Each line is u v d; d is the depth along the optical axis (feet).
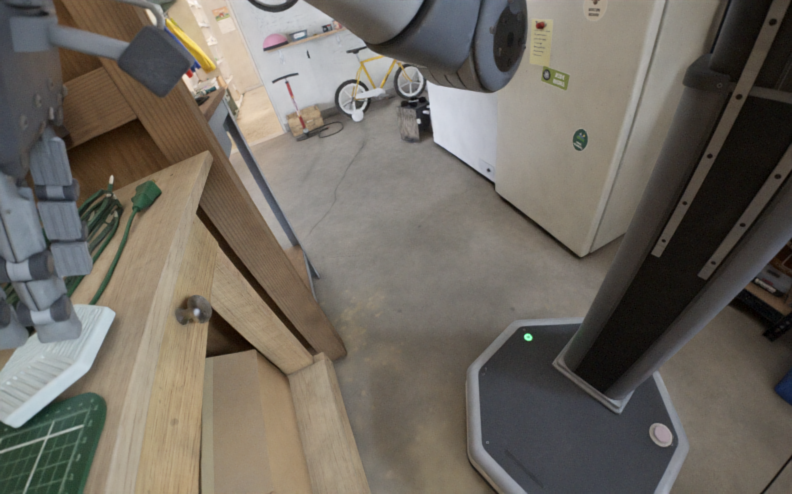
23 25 0.255
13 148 0.278
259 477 1.597
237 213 1.986
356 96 9.521
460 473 2.459
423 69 0.862
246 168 8.717
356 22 0.544
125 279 0.809
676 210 0.974
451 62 0.722
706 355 2.661
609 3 2.104
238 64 18.957
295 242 4.184
